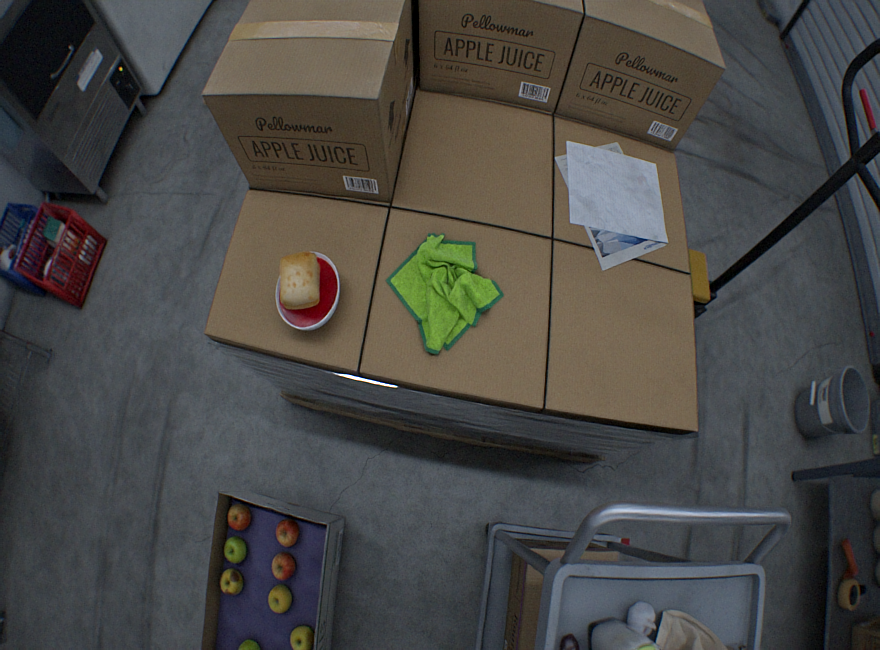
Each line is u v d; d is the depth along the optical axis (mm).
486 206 897
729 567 525
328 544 1103
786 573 1225
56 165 1352
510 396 774
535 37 809
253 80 650
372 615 1227
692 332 819
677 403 771
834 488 1103
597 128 986
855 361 1514
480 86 962
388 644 1198
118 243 1628
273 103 660
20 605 1084
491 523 1227
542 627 533
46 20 1042
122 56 1553
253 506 1184
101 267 1590
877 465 897
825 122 1942
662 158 963
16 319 1495
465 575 1275
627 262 866
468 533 1318
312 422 1419
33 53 1026
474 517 1335
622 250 873
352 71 652
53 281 1318
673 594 539
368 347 798
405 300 826
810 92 2061
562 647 509
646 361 798
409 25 802
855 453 1366
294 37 683
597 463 1390
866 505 1070
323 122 693
